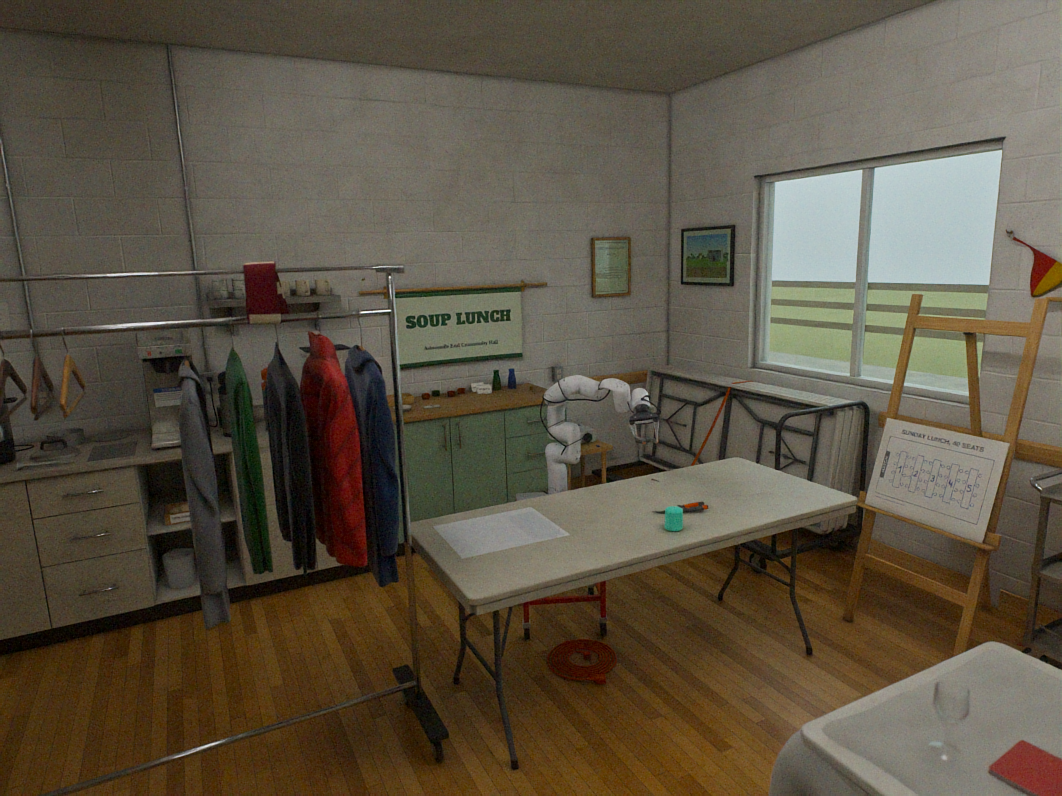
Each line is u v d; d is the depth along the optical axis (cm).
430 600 377.3
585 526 279.8
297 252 425.7
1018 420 284.4
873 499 334.0
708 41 400.9
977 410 317.0
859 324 413.9
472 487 442.6
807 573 396.0
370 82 428.9
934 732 155.1
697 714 277.9
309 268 214.3
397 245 452.9
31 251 365.7
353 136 429.5
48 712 290.9
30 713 290.6
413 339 464.5
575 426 329.9
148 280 392.1
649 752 257.4
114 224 380.4
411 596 262.7
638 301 546.3
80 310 379.8
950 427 361.7
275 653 330.2
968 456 299.3
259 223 413.4
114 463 335.8
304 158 418.8
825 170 420.3
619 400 300.4
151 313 395.4
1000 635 327.7
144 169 382.6
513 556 253.7
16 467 330.3
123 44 369.2
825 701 283.6
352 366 242.0
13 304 365.9
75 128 365.7
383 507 229.2
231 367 213.4
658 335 560.6
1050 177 309.2
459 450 434.2
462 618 284.8
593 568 242.7
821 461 406.7
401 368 464.1
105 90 368.9
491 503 450.7
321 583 401.0
